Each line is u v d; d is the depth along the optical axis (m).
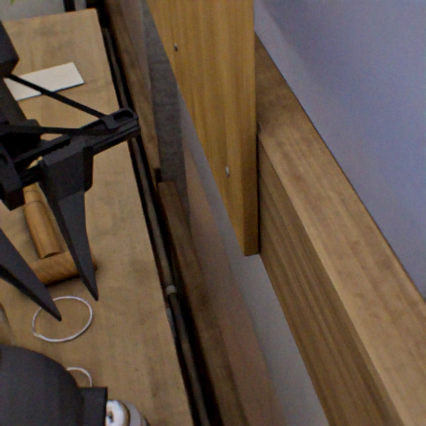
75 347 0.709
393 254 0.361
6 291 0.776
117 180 0.923
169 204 1.474
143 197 2.294
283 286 0.466
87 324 0.729
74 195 0.395
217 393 1.102
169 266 1.851
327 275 0.358
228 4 0.410
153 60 1.363
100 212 0.874
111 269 0.793
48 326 0.732
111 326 0.728
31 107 1.081
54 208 0.417
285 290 0.462
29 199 0.860
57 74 1.151
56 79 1.138
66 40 1.256
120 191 0.904
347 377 0.356
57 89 1.114
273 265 0.485
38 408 0.197
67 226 0.389
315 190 0.405
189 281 1.296
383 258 0.359
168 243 2.115
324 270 0.362
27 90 1.117
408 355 0.311
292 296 0.445
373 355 0.314
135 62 1.975
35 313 0.745
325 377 0.400
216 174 0.577
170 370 0.680
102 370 0.684
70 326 0.731
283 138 0.448
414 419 0.286
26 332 0.728
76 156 0.389
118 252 0.815
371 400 0.325
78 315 0.742
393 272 0.351
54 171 0.385
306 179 0.413
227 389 1.107
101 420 0.352
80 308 0.750
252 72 0.428
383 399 0.308
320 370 0.409
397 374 0.303
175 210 1.458
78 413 0.215
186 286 1.288
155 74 1.381
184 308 1.794
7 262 0.376
